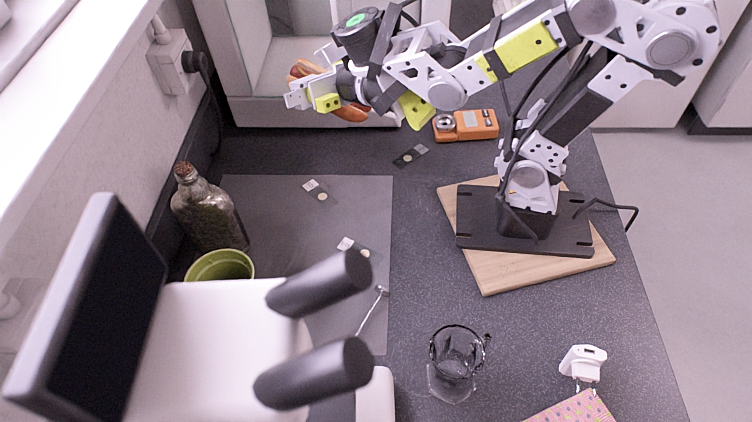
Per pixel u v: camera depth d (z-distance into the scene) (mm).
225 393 292
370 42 583
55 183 535
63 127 424
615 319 684
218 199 665
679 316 1638
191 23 865
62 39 512
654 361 645
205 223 687
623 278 725
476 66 553
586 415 598
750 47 1795
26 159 398
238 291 336
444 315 697
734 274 1731
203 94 920
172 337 316
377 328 687
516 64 530
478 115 923
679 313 1644
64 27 527
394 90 611
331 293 301
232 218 696
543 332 676
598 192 831
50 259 529
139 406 289
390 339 677
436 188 850
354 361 263
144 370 303
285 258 768
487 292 705
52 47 503
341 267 293
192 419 287
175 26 806
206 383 296
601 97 531
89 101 458
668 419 599
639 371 637
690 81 1958
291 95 691
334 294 301
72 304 240
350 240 780
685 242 1823
